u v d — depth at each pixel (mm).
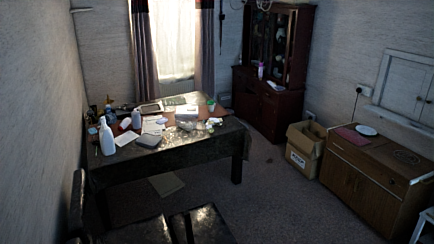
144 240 1690
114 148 2195
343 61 2717
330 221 2299
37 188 1054
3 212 740
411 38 2078
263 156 3204
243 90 4013
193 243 1331
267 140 3527
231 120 2685
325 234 2181
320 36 2967
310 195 2588
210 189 2712
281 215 2376
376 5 2310
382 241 2103
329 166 2520
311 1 3024
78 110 2604
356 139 2256
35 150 1099
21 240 831
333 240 2128
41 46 1459
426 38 1980
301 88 3273
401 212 1939
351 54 2616
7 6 1007
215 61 4151
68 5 2981
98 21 3367
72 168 1851
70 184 1702
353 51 2590
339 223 2276
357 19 2502
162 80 3894
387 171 1987
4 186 769
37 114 1202
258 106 3654
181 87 4029
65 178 1584
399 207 1913
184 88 4060
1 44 898
